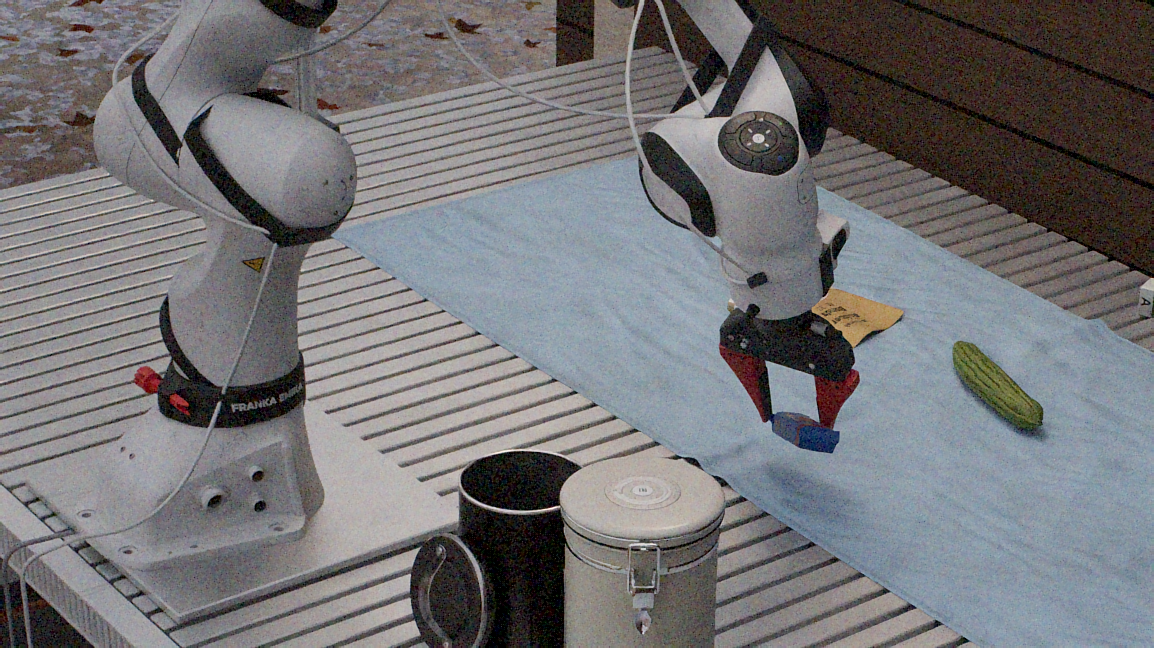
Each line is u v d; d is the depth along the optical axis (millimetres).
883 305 2745
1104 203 3051
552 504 2150
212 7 2042
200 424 2168
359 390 2503
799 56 3361
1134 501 2413
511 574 2062
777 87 2205
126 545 2175
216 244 2084
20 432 2380
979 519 2360
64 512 2235
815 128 2223
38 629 3401
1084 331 2729
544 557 2059
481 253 2813
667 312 2710
